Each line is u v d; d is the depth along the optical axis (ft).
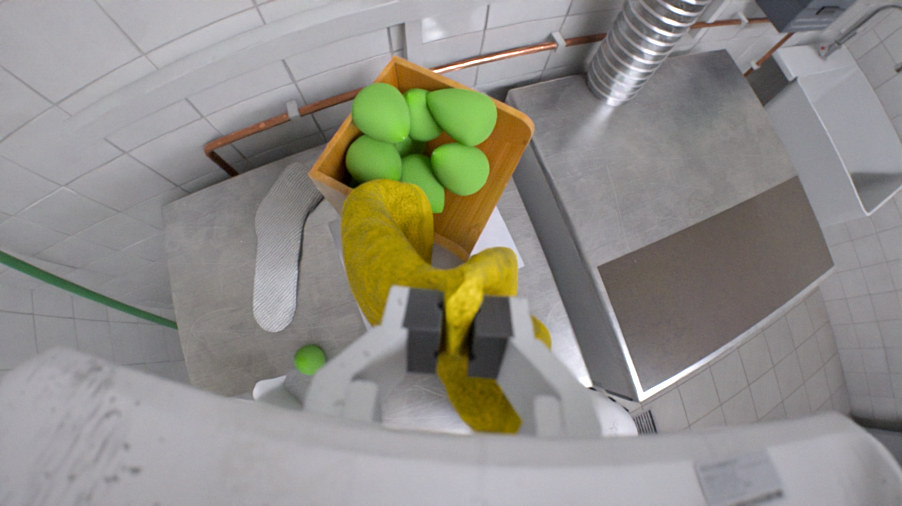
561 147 1.989
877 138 2.942
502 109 0.953
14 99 0.940
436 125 1.004
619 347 1.738
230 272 1.774
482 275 0.338
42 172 1.352
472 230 0.997
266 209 1.842
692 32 2.200
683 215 1.913
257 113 1.777
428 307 0.309
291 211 1.839
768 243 1.883
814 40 2.913
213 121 1.684
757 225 1.910
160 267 3.079
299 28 1.258
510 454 0.177
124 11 0.935
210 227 1.830
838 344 4.742
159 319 2.988
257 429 0.174
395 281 0.404
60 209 1.669
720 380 4.673
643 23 1.460
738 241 1.880
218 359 1.664
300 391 1.645
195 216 1.843
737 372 4.701
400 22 1.412
